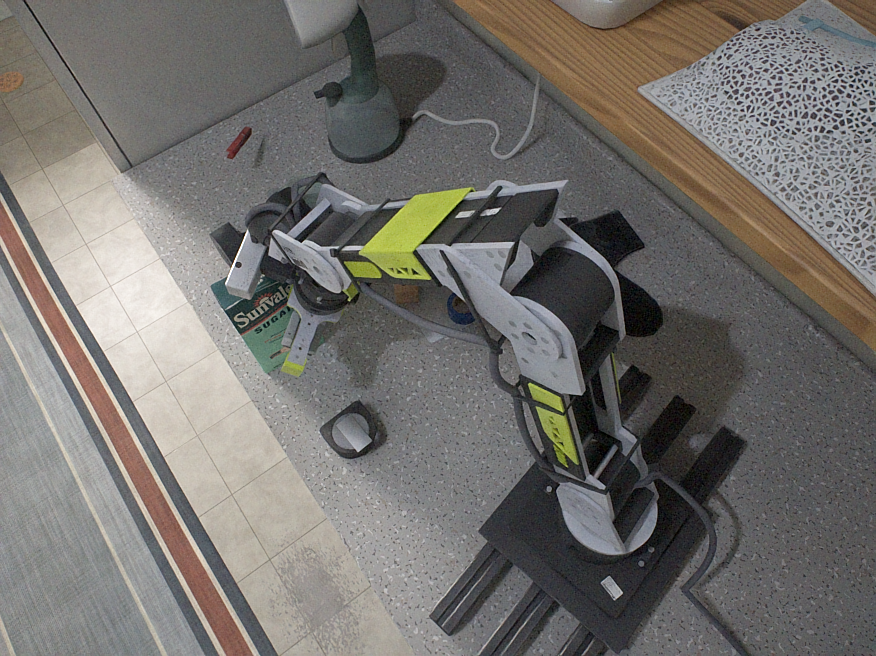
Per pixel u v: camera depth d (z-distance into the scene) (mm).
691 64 522
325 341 904
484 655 687
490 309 430
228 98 1092
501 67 1064
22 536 1684
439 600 742
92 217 2176
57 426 1824
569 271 415
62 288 2042
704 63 519
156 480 1740
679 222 911
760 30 480
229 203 1026
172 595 1603
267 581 1613
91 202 2206
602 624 691
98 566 1642
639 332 884
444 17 1125
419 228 467
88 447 1792
